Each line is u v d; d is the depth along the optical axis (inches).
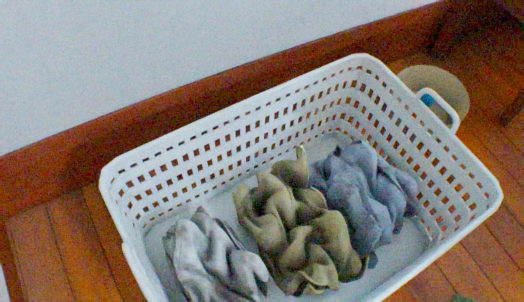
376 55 39.82
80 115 27.36
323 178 32.86
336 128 37.45
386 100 29.61
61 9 20.47
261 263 24.36
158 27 24.90
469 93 41.16
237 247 28.11
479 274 30.41
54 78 23.77
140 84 28.06
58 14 20.60
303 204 29.28
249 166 32.48
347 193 28.21
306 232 26.77
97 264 29.31
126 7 22.53
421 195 34.09
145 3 22.98
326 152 35.74
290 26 31.16
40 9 19.81
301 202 29.36
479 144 37.52
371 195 30.02
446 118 38.69
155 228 31.01
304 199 29.41
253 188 29.62
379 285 29.50
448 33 40.56
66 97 25.45
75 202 31.91
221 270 25.93
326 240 26.72
